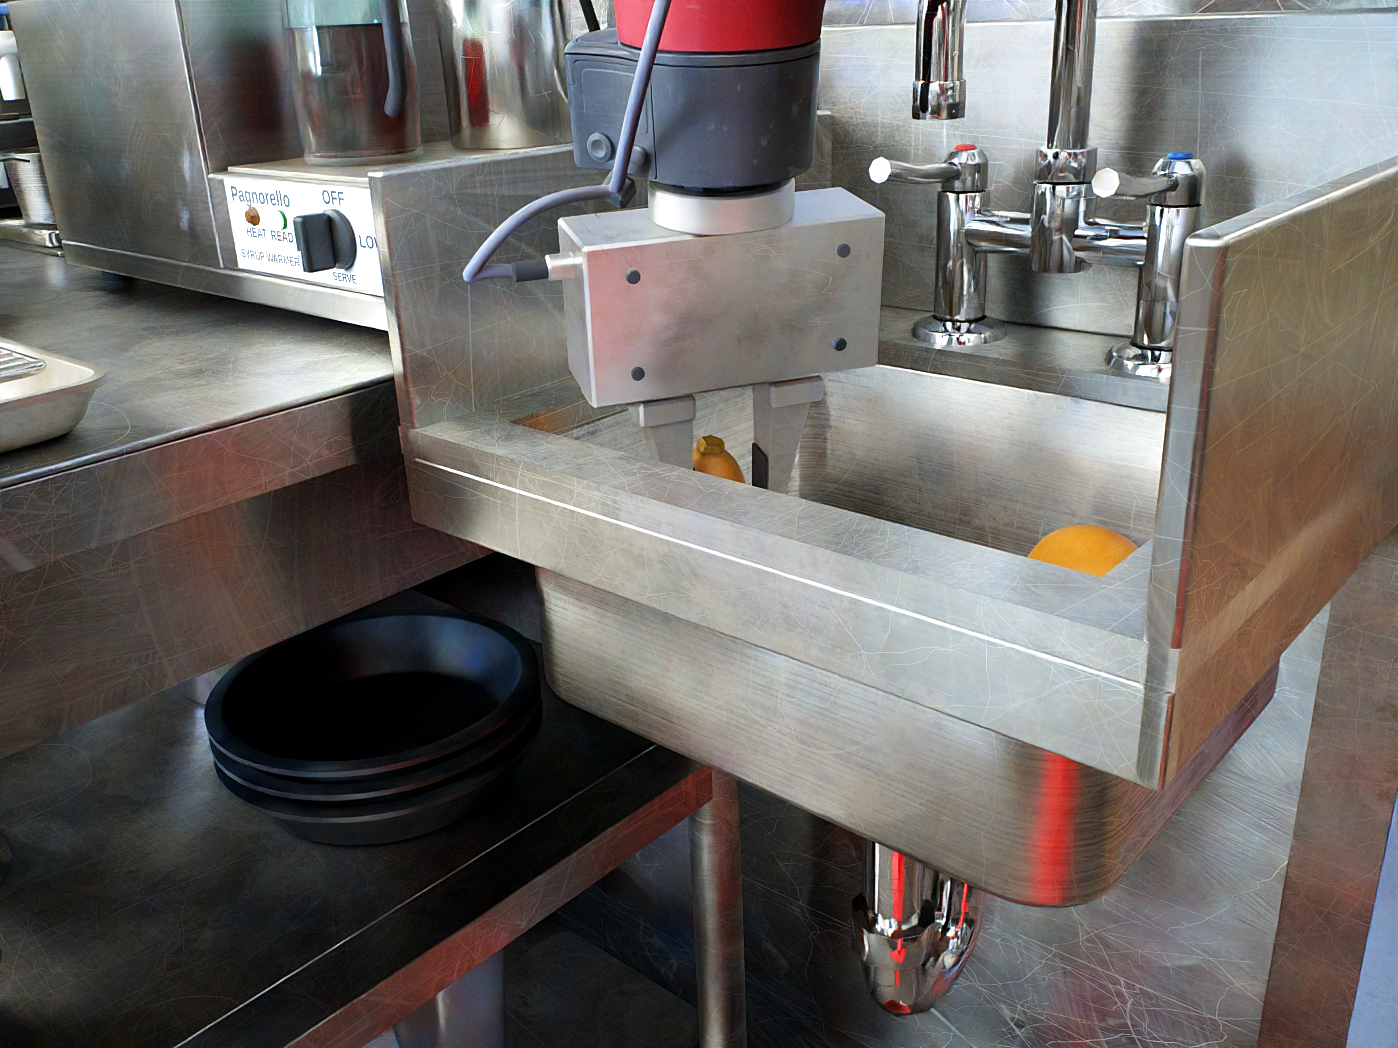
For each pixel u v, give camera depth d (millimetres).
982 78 711
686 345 542
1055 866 464
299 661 967
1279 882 774
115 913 795
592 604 590
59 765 961
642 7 475
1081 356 671
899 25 735
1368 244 424
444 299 590
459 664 989
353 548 712
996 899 933
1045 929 910
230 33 711
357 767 796
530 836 855
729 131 488
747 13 466
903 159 760
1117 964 877
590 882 856
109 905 803
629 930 1273
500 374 626
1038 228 659
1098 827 460
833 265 547
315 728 924
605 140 518
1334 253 396
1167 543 356
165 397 590
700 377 552
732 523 470
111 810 902
